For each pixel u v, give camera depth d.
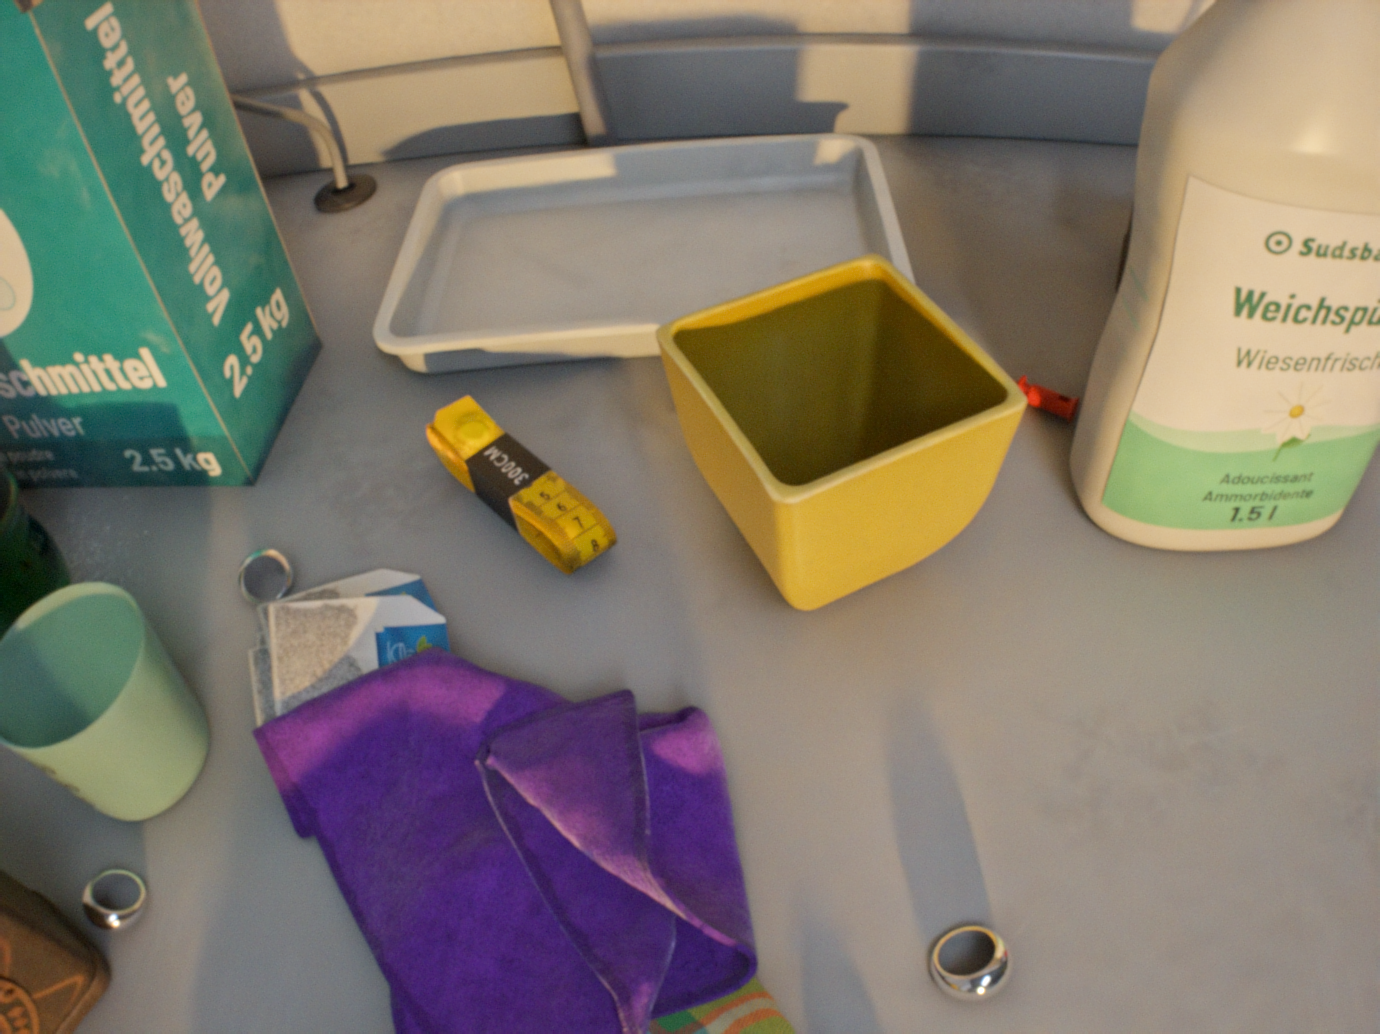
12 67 0.268
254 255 0.416
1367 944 0.272
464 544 0.402
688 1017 0.272
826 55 0.533
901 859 0.310
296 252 0.548
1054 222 0.509
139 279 0.342
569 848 0.306
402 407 0.455
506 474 0.393
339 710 0.332
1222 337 0.293
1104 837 0.307
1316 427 0.315
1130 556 0.373
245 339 0.416
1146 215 0.289
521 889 0.299
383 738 0.335
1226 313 0.285
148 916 0.311
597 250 0.512
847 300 0.357
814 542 0.308
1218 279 0.277
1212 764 0.318
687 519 0.400
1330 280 0.267
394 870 0.307
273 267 0.434
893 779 0.327
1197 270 0.279
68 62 0.277
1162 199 0.275
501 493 0.388
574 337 0.436
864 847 0.314
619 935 0.284
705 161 0.530
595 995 0.275
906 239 0.505
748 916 0.290
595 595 0.381
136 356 0.374
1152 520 0.360
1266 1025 0.263
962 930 0.290
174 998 0.293
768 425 0.381
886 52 0.529
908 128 0.567
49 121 0.286
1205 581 0.364
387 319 0.451
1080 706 0.337
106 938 0.306
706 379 0.354
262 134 0.583
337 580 0.396
